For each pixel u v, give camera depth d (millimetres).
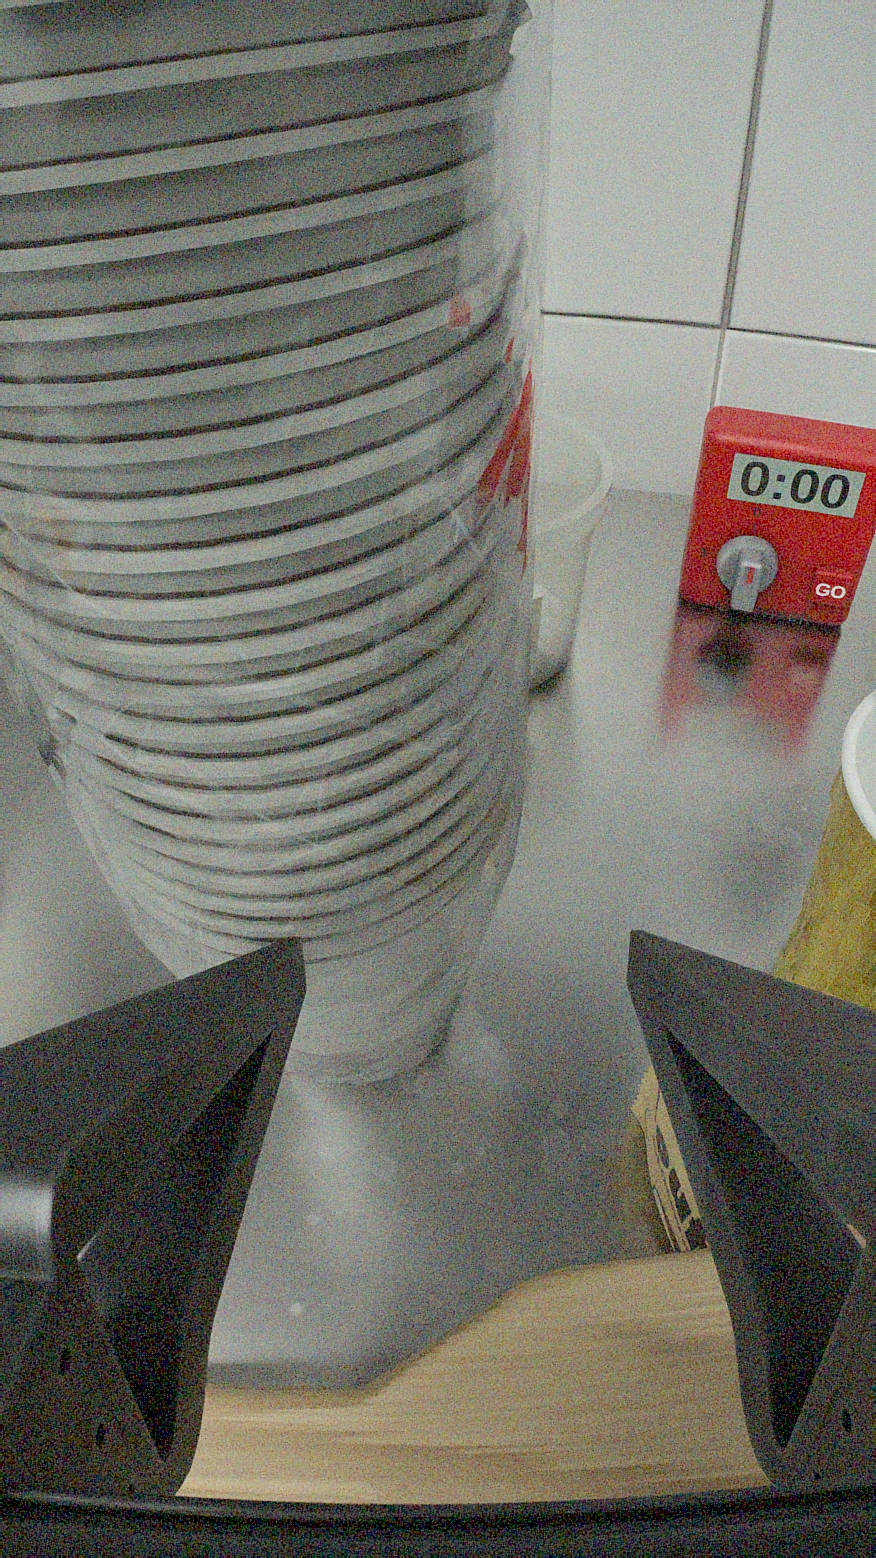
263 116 76
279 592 115
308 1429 157
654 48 308
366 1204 236
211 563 108
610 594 400
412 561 117
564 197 359
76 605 115
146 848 164
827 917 232
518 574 148
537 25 90
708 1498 54
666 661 371
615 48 311
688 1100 116
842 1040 90
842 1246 98
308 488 105
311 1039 214
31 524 103
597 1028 269
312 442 103
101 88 69
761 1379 91
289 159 79
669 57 310
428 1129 250
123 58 69
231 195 81
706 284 377
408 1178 241
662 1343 155
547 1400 153
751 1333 94
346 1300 220
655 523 435
